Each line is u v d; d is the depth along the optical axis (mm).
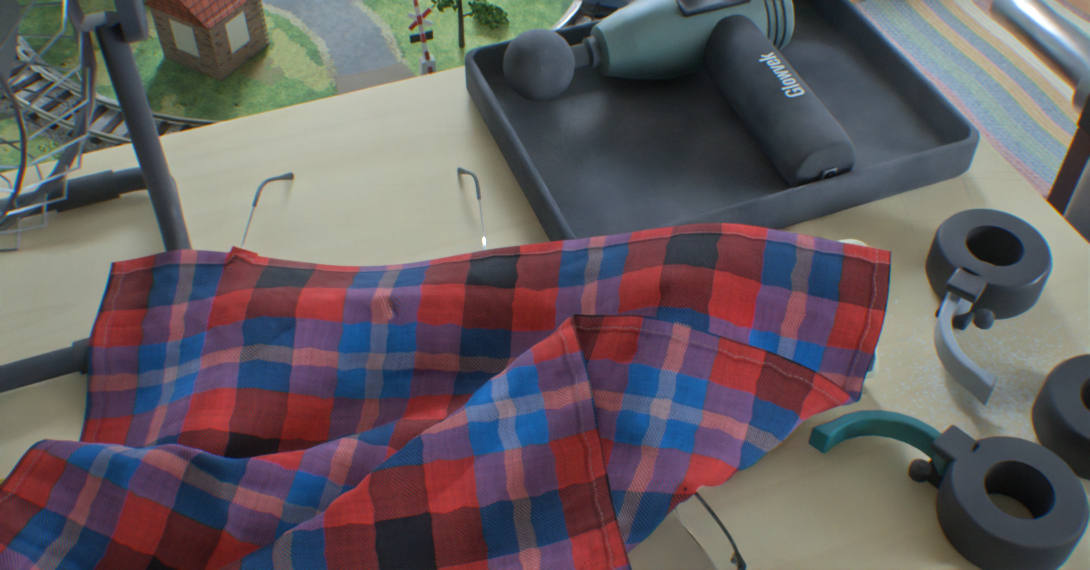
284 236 682
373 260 669
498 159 730
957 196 710
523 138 734
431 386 597
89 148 914
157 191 625
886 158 724
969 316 635
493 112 717
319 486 541
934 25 2374
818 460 578
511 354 600
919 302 650
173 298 617
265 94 965
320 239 680
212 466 534
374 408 592
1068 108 2196
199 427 554
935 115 734
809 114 682
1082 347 629
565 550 527
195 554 534
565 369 564
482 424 549
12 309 641
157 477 537
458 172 717
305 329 590
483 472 547
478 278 611
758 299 570
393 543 532
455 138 743
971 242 660
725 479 537
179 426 557
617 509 531
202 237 681
